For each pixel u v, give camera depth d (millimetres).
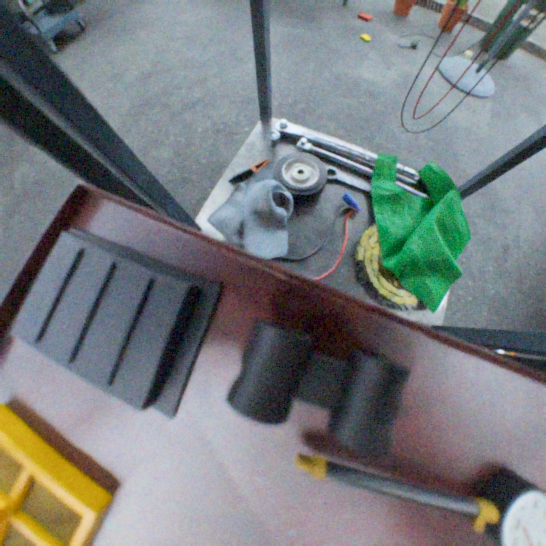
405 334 165
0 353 147
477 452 139
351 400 122
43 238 161
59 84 118
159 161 764
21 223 682
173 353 150
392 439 112
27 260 153
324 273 421
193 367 154
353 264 428
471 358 160
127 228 182
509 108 951
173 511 124
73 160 145
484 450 140
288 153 495
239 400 114
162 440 138
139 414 142
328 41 1022
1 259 641
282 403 117
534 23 863
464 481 133
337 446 141
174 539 119
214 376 153
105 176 178
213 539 120
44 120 115
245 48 979
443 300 413
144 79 902
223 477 133
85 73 924
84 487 118
